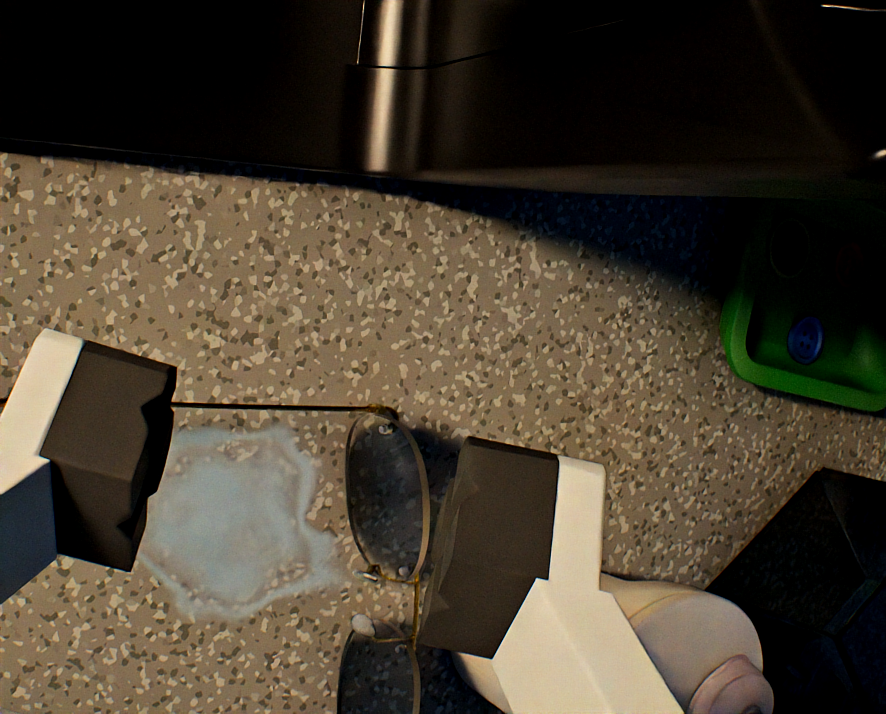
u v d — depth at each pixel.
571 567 0.116
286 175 0.394
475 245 0.430
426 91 0.379
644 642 0.355
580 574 0.116
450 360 0.426
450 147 0.356
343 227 0.404
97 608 0.364
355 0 0.388
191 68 0.362
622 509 0.467
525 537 0.118
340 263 0.404
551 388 0.448
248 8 0.370
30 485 0.112
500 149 0.322
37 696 0.353
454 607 0.120
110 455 0.115
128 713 0.369
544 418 0.447
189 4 0.361
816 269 0.511
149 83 0.355
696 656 0.367
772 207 0.471
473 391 0.431
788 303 0.503
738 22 0.223
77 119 0.345
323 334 0.402
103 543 0.122
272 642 0.394
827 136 0.196
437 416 0.424
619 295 0.462
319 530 0.402
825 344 0.516
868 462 0.541
